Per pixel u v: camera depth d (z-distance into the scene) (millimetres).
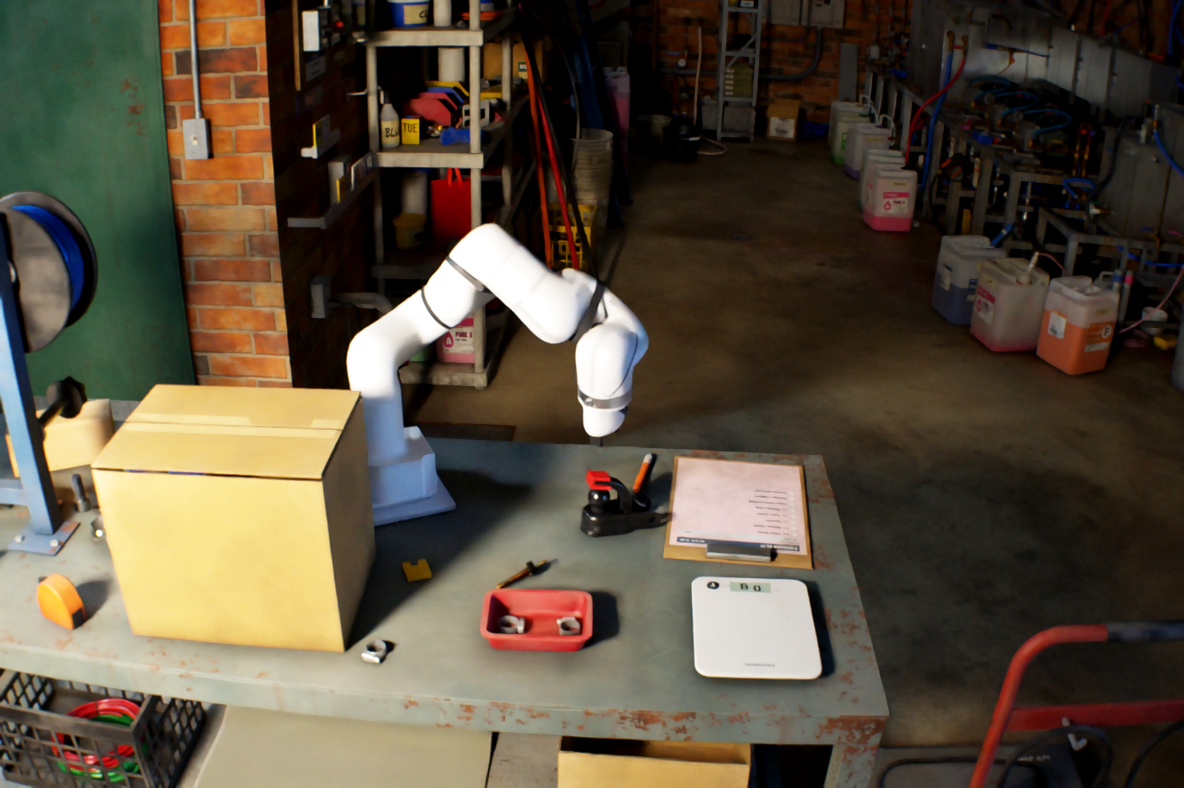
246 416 1388
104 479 1266
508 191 4611
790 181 7212
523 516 1708
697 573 1578
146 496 1276
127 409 3330
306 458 1293
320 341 3353
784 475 1839
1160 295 4978
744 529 1681
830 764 1394
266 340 3024
